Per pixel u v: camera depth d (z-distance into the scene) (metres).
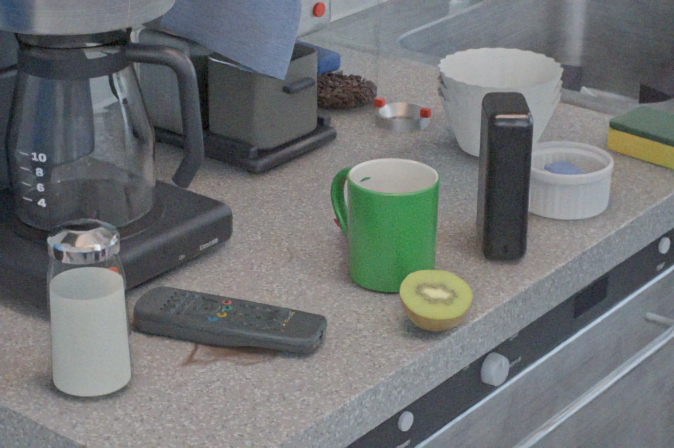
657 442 1.776
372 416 1.272
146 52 1.372
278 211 1.564
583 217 1.540
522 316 1.421
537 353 1.503
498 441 1.488
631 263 1.608
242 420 1.216
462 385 1.409
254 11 1.543
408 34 2.064
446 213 1.557
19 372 1.284
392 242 1.380
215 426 1.208
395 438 1.345
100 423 1.213
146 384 1.265
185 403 1.239
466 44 2.168
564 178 1.521
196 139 1.395
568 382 1.568
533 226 1.528
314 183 1.626
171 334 1.329
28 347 1.321
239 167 1.666
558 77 1.653
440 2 2.181
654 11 2.262
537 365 1.509
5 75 1.466
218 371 1.283
